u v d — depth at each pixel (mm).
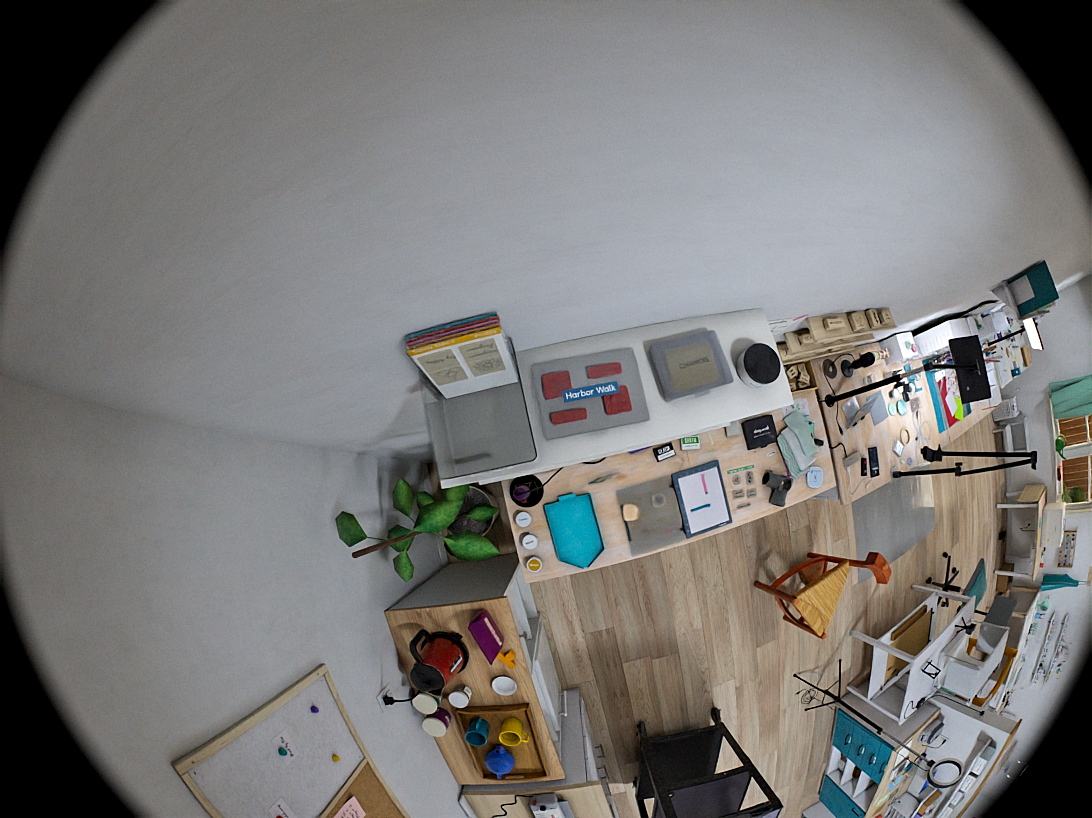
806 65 135
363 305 383
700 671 1867
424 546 1734
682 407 657
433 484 2066
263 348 383
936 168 203
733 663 1869
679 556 1995
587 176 273
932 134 151
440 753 1032
